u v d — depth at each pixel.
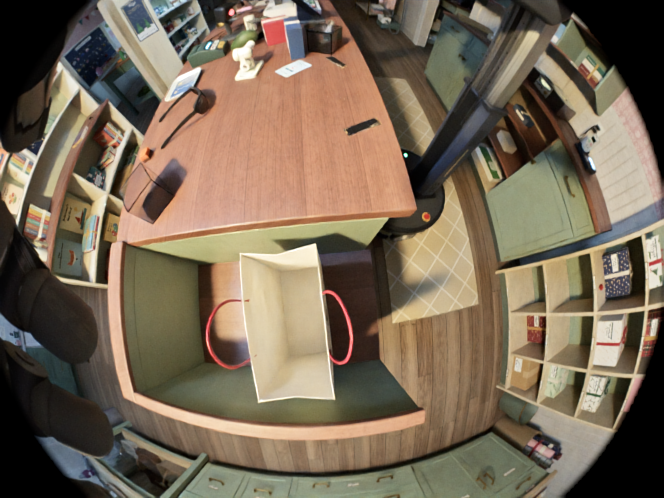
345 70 0.409
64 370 0.778
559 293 0.687
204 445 0.964
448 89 1.263
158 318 0.411
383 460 0.938
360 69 0.410
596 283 0.356
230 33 0.478
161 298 0.437
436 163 0.767
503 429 0.797
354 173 0.341
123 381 0.251
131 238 0.331
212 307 0.612
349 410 0.305
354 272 0.626
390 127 0.363
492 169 1.186
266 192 0.338
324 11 0.547
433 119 1.468
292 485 0.747
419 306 1.167
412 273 1.209
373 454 0.957
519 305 1.018
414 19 1.516
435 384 1.058
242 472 0.819
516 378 0.853
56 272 0.569
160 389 0.319
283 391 0.315
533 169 0.718
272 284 0.525
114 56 1.201
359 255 0.636
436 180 0.849
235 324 0.601
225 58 0.456
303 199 0.333
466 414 0.981
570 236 0.525
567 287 0.688
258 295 0.407
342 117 0.369
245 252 0.527
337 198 0.332
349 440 0.994
